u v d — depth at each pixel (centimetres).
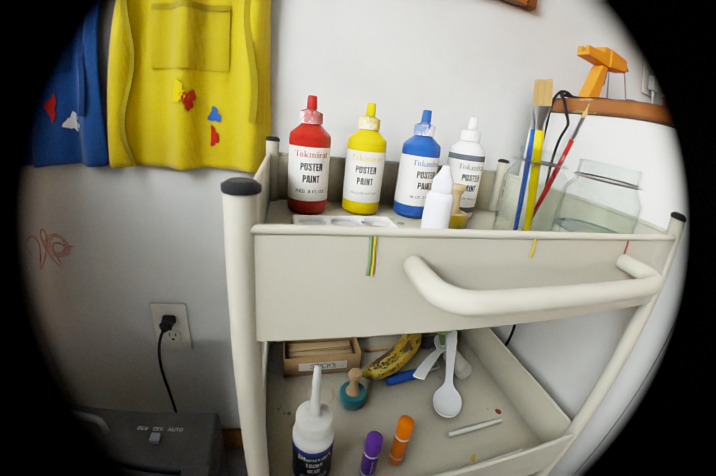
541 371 49.2
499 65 50.9
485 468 30.5
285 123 47.6
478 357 57.1
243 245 15.2
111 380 57.8
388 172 48.5
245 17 38.0
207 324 57.5
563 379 44.5
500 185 52.3
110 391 58.8
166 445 34.4
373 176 40.9
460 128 53.7
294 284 17.0
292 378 48.4
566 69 53.6
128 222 47.7
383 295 18.5
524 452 31.4
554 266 20.8
